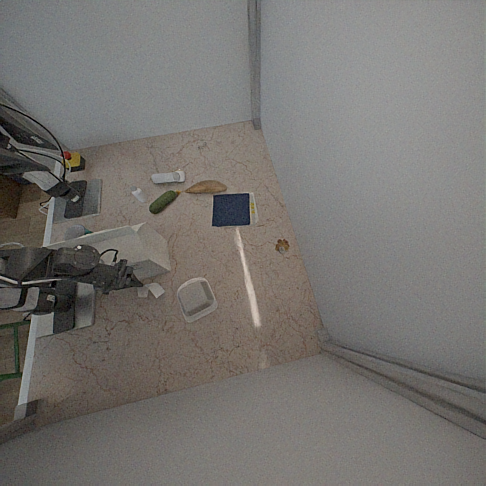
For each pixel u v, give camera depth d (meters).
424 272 0.277
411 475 0.183
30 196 1.832
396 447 0.219
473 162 0.196
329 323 0.694
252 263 0.851
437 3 0.198
